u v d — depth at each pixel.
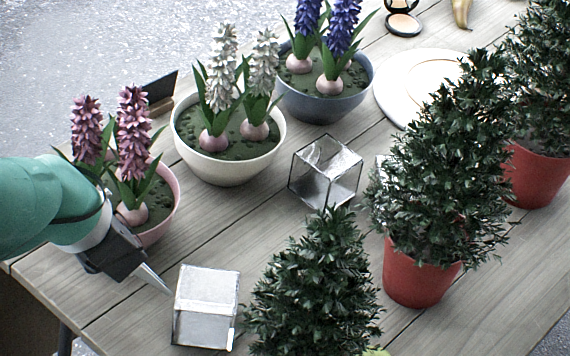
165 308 1.372
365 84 1.690
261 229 1.508
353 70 1.709
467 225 1.422
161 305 1.375
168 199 1.420
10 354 1.800
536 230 1.598
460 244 1.274
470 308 1.457
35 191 0.939
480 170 1.387
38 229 0.977
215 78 1.430
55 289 1.367
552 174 1.560
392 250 1.374
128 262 1.165
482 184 1.247
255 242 1.487
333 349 1.160
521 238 1.579
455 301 1.462
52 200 0.973
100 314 1.348
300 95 1.628
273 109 1.593
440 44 1.936
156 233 1.376
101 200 1.109
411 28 1.947
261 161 1.507
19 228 0.924
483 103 1.215
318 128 1.698
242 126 1.543
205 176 1.530
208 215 1.512
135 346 1.319
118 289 1.384
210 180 1.540
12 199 0.883
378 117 1.744
